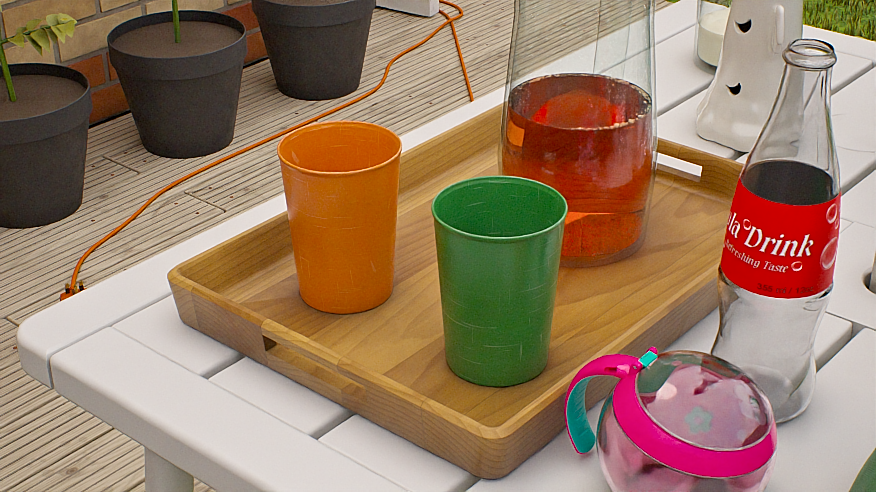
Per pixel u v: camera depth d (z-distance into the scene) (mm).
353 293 815
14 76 2532
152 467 870
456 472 701
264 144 2757
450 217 758
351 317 820
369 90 3001
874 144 1047
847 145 1046
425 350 788
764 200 671
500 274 712
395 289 848
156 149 2701
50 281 2284
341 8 2822
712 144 1049
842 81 1161
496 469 688
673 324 789
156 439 748
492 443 676
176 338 814
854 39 1243
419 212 939
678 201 951
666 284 852
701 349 800
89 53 2782
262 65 3134
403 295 842
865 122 1084
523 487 691
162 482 873
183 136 2663
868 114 1097
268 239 867
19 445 1893
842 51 1219
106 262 2339
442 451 704
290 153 816
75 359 793
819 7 3454
